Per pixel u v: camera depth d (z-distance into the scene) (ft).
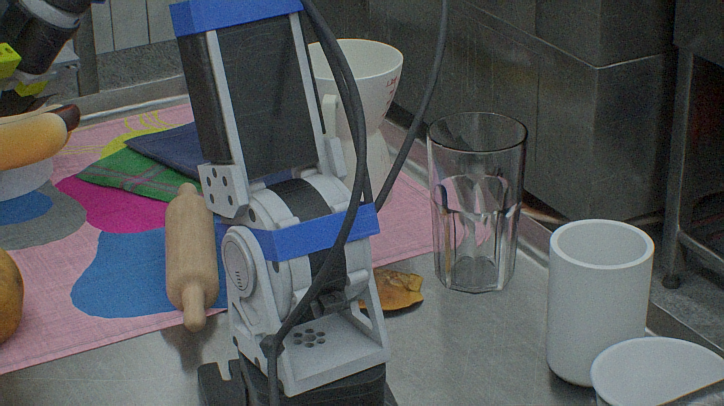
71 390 3.172
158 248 3.792
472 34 9.194
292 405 2.728
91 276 3.657
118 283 3.620
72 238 3.858
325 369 2.731
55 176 4.236
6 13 3.533
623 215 8.628
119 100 4.690
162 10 12.146
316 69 4.006
